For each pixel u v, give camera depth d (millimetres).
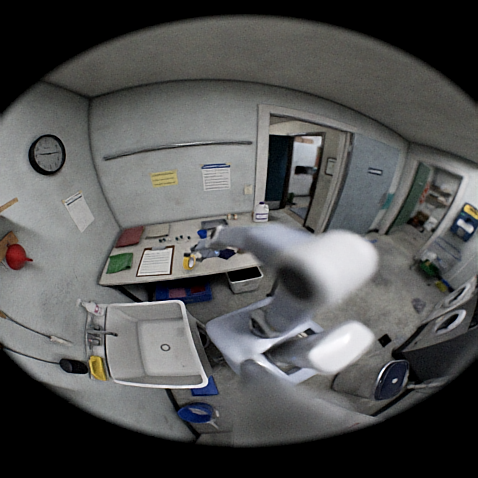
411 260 1884
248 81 621
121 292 926
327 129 1566
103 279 715
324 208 1987
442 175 1971
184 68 335
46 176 344
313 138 3586
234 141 994
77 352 203
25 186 222
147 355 533
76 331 307
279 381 67
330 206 1870
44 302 237
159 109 667
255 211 1305
